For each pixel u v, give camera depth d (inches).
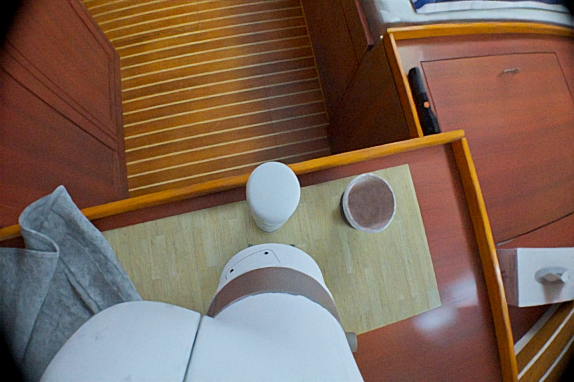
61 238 14.79
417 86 25.74
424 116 25.12
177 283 15.78
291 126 51.69
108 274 14.86
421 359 16.41
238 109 51.23
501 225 25.33
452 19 29.31
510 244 25.10
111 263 14.91
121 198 43.53
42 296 14.17
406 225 17.74
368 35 30.60
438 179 18.57
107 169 40.65
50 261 14.33
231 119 50.77
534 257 22.18
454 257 17.74
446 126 26.49
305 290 5.23
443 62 27.80
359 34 31.98
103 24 51.63
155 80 50.63
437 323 16.89
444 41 28.31
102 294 14.90
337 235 17.18
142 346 2.91
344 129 42.55
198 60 52.15
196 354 3.11
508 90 28.20
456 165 18.90
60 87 30.59
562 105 28.97
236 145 50.02
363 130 35.83
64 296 14.79
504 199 25.84
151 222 16.21
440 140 17.86
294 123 51.85
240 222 16.73
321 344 4.12
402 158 18.56
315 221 17.20
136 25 52.24
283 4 56.18
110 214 15.68
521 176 26.52
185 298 15.68
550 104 28.70
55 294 14.74
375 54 29.27
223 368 3.10
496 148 26.72
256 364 3.36
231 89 51.77
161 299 15.53
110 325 3.10
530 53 29.93
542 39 30.48
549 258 22.34
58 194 14.10
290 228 16.97
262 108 51.73
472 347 16.83
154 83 50.51
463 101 27.23
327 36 42.58
